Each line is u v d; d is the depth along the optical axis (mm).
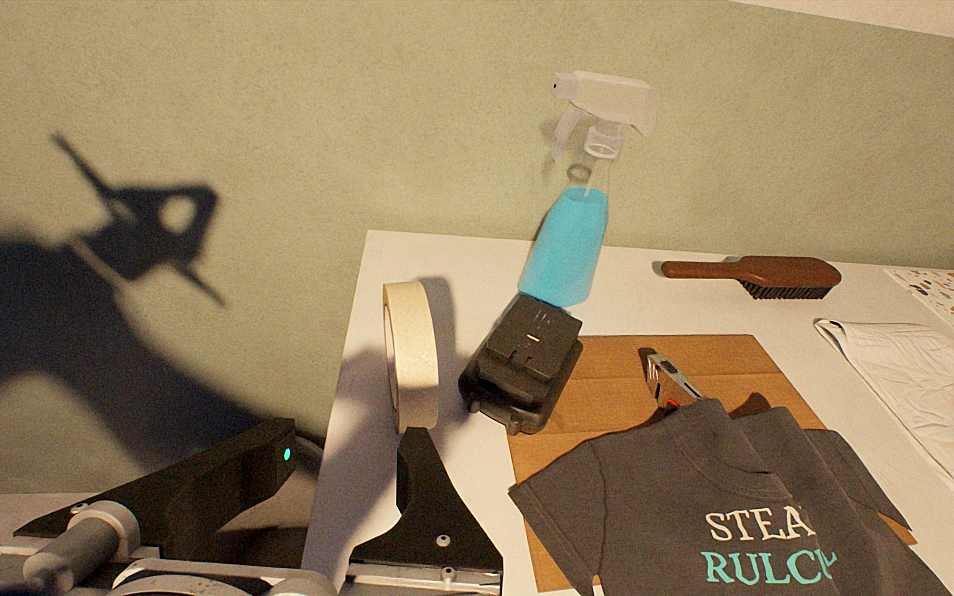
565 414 357
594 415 360
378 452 316
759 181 535
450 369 381
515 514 297
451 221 543
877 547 295
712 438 316
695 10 401
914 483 359
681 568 279
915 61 448
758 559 272
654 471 326
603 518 296
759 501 281
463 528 127
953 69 456
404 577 109
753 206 561
